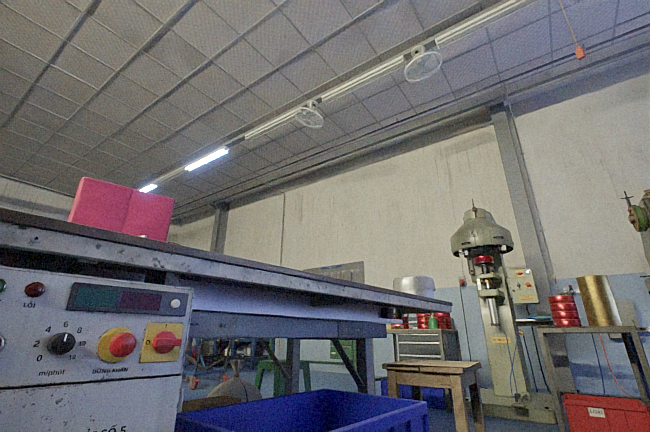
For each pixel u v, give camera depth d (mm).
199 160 6144
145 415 556
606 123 4335
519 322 3026
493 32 3697
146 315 601
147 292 606
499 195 4858
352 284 1082
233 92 4632
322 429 1144
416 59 3758
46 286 504
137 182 7361
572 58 4039
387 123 5286
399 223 5703
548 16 3503
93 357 527
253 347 6050
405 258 5434
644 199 2584
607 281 2131
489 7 3370
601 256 3941
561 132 4624
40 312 492
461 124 5587
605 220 4025
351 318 1521
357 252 6034
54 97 4752
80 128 5463
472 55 3998
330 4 3397
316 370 5775
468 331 4541
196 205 9275
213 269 719
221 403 1325
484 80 4386
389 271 5533
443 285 4934
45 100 4816
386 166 6249
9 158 6394
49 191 7658
